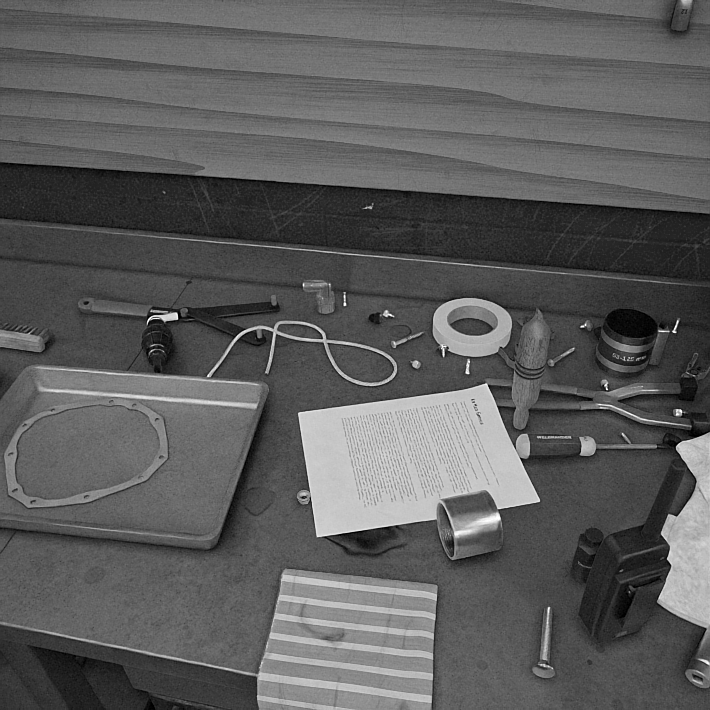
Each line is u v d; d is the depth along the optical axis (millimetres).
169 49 1013
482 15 900
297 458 922
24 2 1011
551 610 737
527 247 1115
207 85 1036
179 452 931
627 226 1058
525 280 1131
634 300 1113
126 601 764
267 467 911
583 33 889
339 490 877
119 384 1011
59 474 905
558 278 1117
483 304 1142
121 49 1027
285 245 1193
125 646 723
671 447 922
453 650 713
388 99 994
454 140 1012
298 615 742
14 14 1026
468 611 746
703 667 669
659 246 1068
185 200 1191
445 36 925
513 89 950
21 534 836
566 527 827
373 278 1190
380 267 1173
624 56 896
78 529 810
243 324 1154
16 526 828
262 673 691
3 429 956
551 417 971
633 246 1077
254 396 989
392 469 903
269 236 1203
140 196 1205
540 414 976
